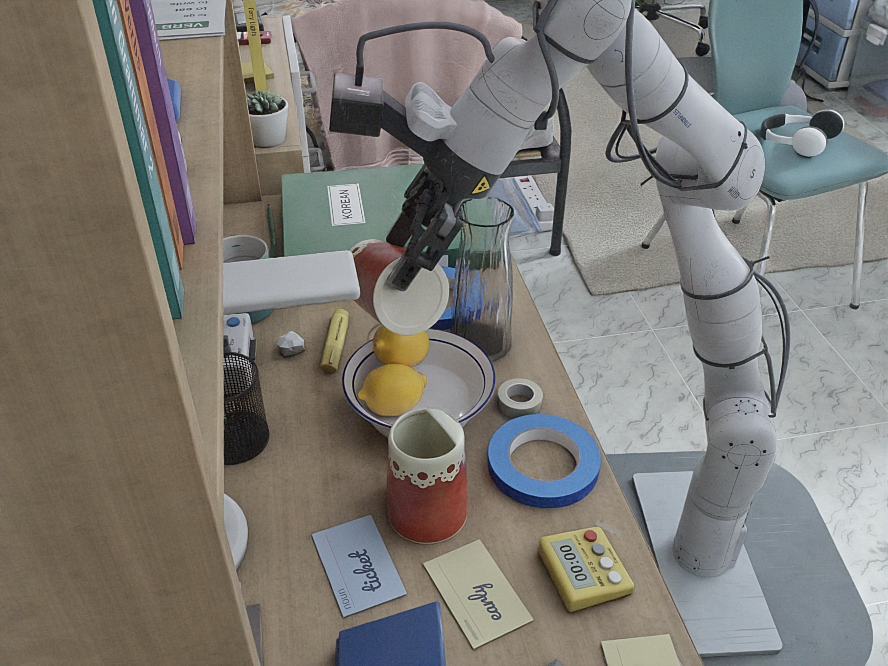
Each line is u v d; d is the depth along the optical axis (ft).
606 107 11.215
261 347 3.680
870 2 10.892
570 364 7.266
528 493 2.976
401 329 2.889
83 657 1.380
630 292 8.066
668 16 12.756
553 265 8.413
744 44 7.228
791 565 4.526
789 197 6.680
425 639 2.356
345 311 3.808
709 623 4.223
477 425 3.316
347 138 7.293
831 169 6.795
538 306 7.897
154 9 3.225
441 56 6.993
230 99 4.253
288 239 4.084
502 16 6.939
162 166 1.796
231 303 2.182
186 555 1.274
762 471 3.918
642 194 9.457
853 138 7.284
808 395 6.968
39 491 1.135
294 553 2.851
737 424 3.797
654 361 7.297
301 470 3.136
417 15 6.697
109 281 0.958
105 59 0.854
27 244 0.910
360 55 2.523
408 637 2.382
